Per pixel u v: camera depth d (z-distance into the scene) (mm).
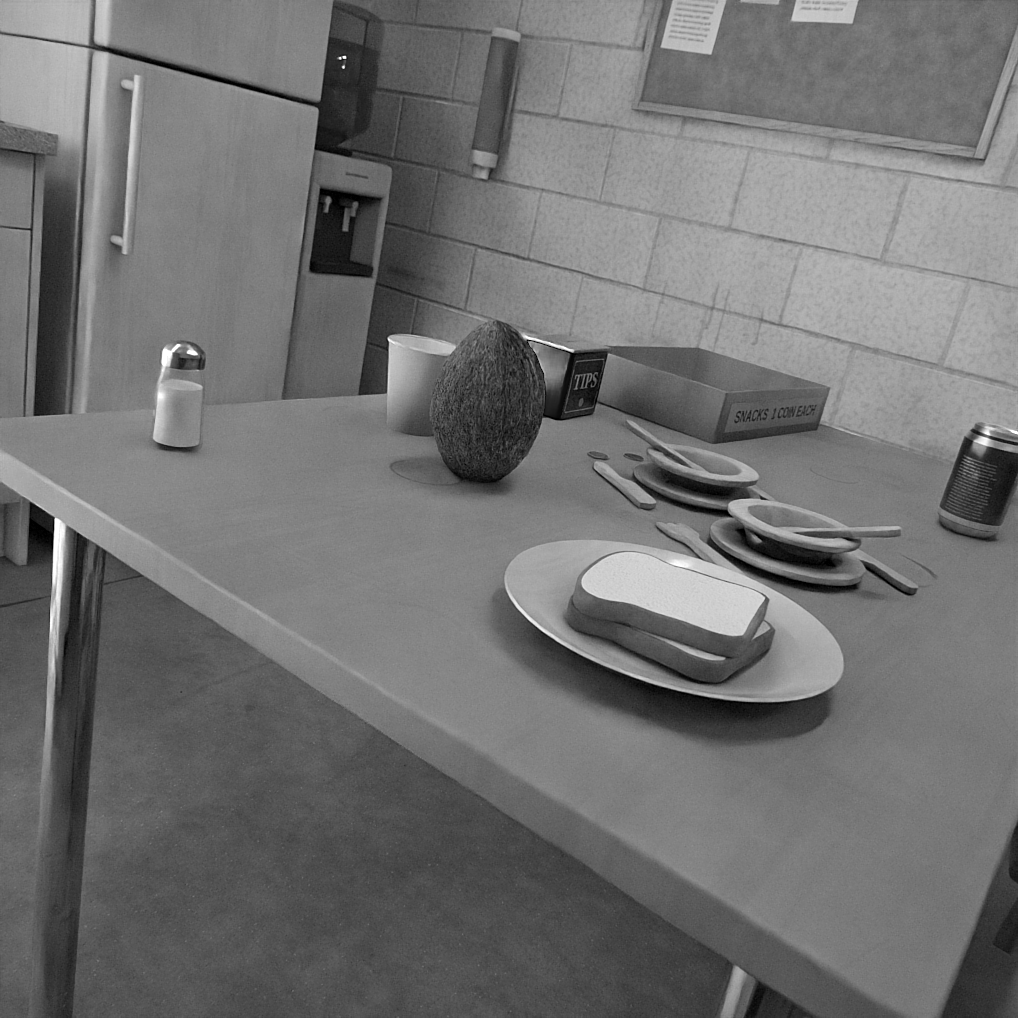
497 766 445
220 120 2036
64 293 1993
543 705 501
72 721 806
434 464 878
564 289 2720
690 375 1590
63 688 794
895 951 376
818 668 577
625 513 855
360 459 846
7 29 1984
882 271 2205
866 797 480
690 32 2377
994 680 661
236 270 2200
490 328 815
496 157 2728
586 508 845
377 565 631
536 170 2721
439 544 690
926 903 409
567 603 620
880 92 2137
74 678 793
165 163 1969
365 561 633
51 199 1973
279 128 2160
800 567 768
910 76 2096
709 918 387
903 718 575
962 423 2148
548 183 2704
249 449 808
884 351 2229
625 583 604
